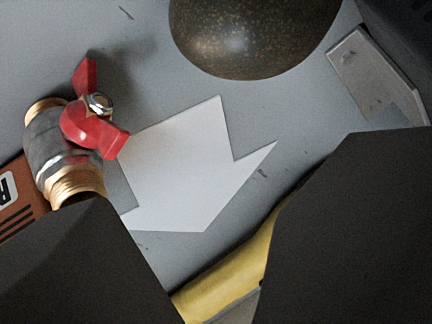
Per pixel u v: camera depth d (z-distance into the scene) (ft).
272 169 1.406
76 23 0.930
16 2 0.866
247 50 0.764
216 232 1.510
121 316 0.326
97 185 0.892
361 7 1.021
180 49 0.830
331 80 1.259
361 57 1.229
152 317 0.359
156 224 1.376
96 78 0.954
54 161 0.905
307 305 0.165
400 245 0.174
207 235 1.504
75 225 0.318
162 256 1.495
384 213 0.198
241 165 1.339
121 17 0.953
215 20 0.763
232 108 1.200
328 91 1.281
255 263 1.463
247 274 1.474
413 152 0.234
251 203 1.476
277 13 0.750
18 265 0.290
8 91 0.970
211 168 1.304
